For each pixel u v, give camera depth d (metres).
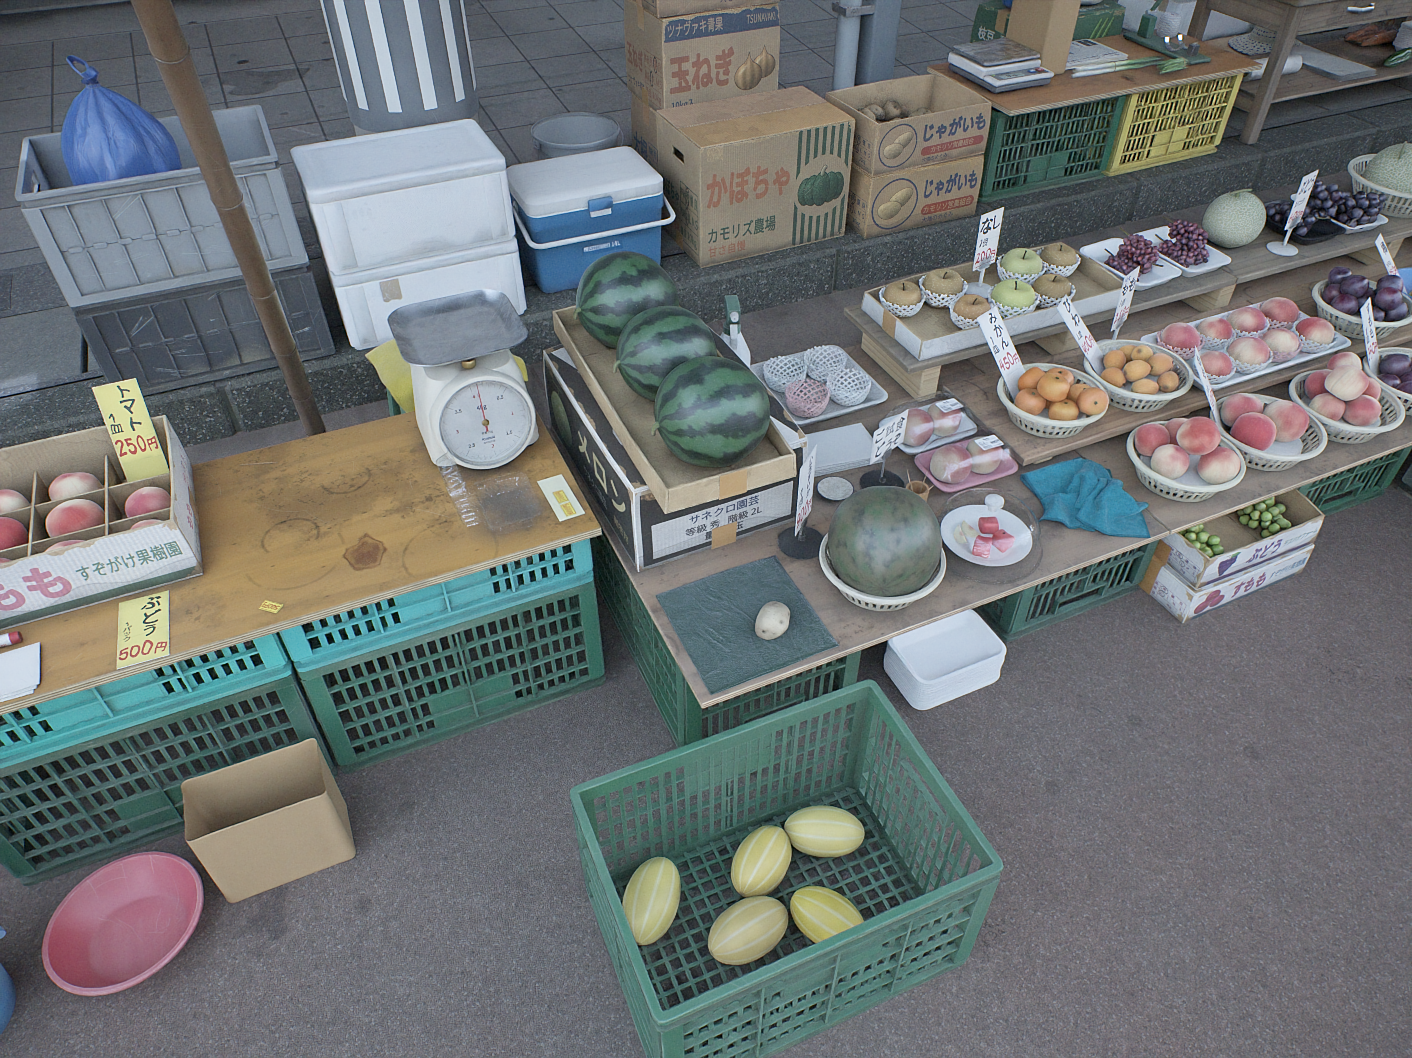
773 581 1.682
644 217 2.794
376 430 1.829
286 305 2.456
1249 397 1.932
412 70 2.542
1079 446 1.915
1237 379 2.013
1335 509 2.358
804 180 2.911
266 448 1.788
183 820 1.713
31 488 1.648
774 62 3.103
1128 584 2.141
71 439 1.626
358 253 2.435
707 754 1.523
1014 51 3.199
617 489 1.653
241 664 1.631
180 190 2.196
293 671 1.633
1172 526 1.793
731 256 2.966
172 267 2.289
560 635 1.837
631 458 1.619
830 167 2.924
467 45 2.645
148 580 1.512
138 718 1.538
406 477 1.728
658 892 1.546
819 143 2.857
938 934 1.447
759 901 1.545
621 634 2.066
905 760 1.566
